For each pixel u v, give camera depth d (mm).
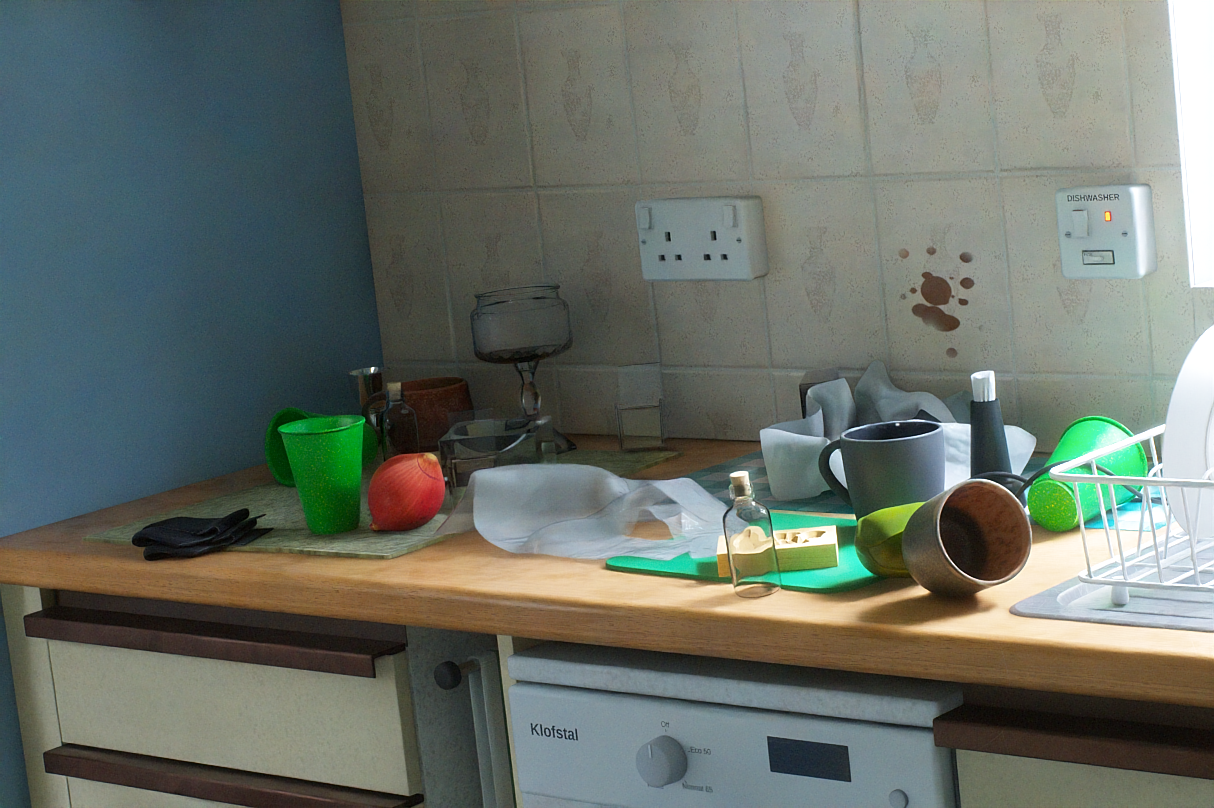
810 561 2422
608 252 3142
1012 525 2278
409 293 3351
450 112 3255
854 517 2629
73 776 2919
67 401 3051
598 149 3123
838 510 2663
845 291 2945
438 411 3167
